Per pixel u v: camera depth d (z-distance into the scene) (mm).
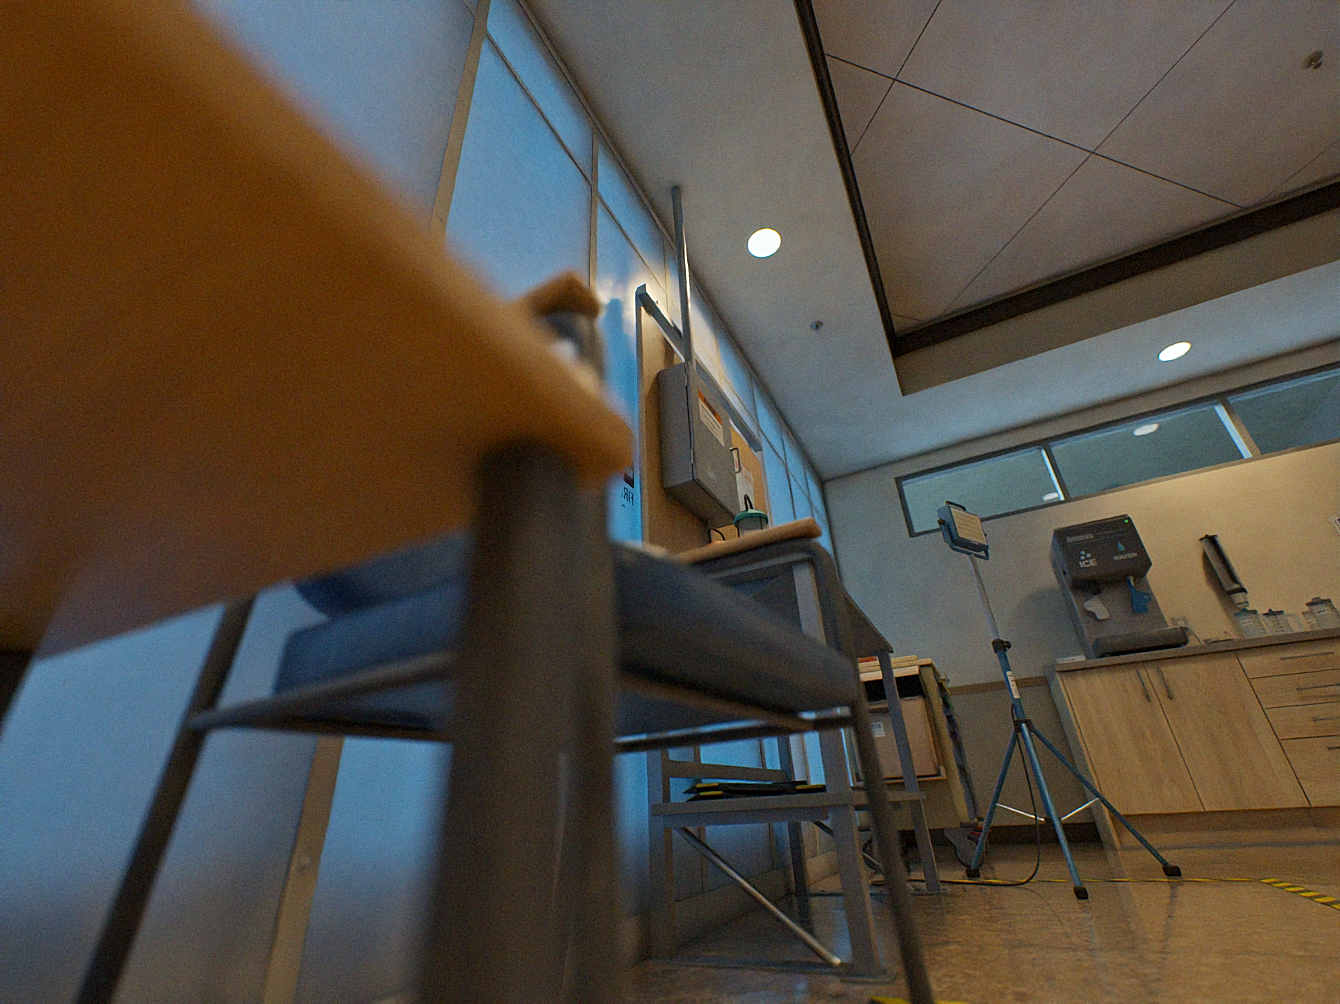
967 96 2908
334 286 158
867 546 4760
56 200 133
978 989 953
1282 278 3348
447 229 1318
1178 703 3032
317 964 715
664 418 1907
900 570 4564
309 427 213
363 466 237
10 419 200
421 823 888
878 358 3775
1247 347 3869
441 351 182
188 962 610
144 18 109
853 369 3858
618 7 2063
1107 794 3020
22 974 511
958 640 4184
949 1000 910
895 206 3427
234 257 149
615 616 371
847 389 4042
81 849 562
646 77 2264
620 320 2075
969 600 4254
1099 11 2619
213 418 205
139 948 580
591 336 428
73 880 552
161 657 656
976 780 3811
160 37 111
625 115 2383
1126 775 3015
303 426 212
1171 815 2927
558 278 454
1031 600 4073
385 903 808
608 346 1927
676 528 1806
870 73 2793
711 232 2887
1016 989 943
